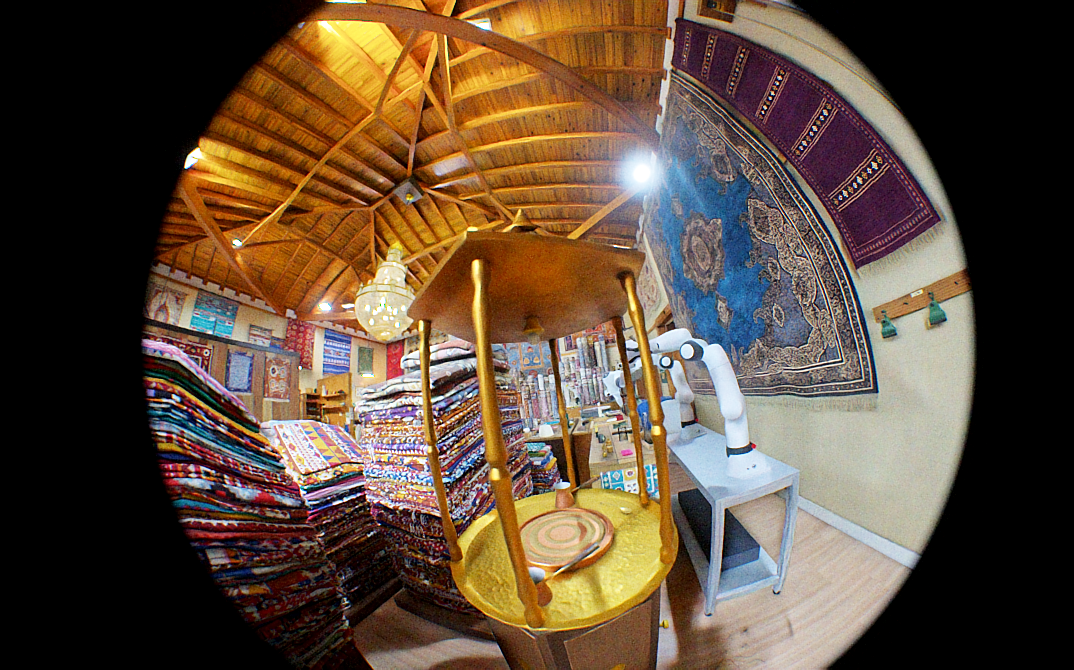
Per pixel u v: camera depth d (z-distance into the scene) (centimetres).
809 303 84.0
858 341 51.9
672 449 134.8
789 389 109.2
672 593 69.8
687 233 216.8
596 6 60.1
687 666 25.6
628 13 62.2
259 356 147.2
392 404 87.1
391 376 737.6
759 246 116.5
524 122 217.7
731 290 167.3
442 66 99.8
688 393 148.9
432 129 216.6
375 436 88.2
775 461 68.4
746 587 46.9
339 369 537.9
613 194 339.0
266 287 274.6
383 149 213.4
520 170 298.7
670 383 409.4
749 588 45.4
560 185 328.4
